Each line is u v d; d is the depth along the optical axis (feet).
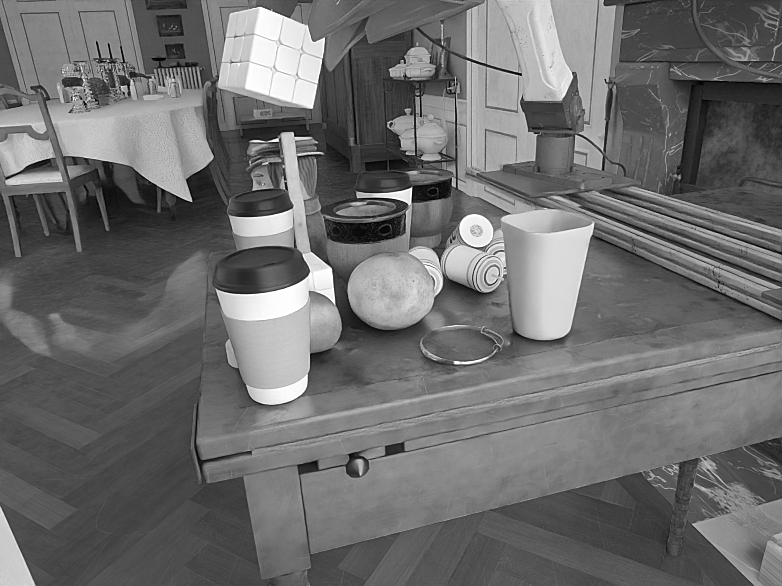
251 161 2.228
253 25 1.319
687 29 5.267
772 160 6.055
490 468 1.619
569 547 4.017
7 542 0.315
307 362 1.375
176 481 4.859
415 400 1.371
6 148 10.726
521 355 1.530
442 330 1.672
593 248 2.304
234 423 1.308
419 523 1.621
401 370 1.489
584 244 1.489
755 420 1.849
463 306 1.843
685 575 3.761
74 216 11.077
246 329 1.255
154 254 10.798
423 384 1.422
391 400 1.365
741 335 1.585
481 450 1.587
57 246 11.616
